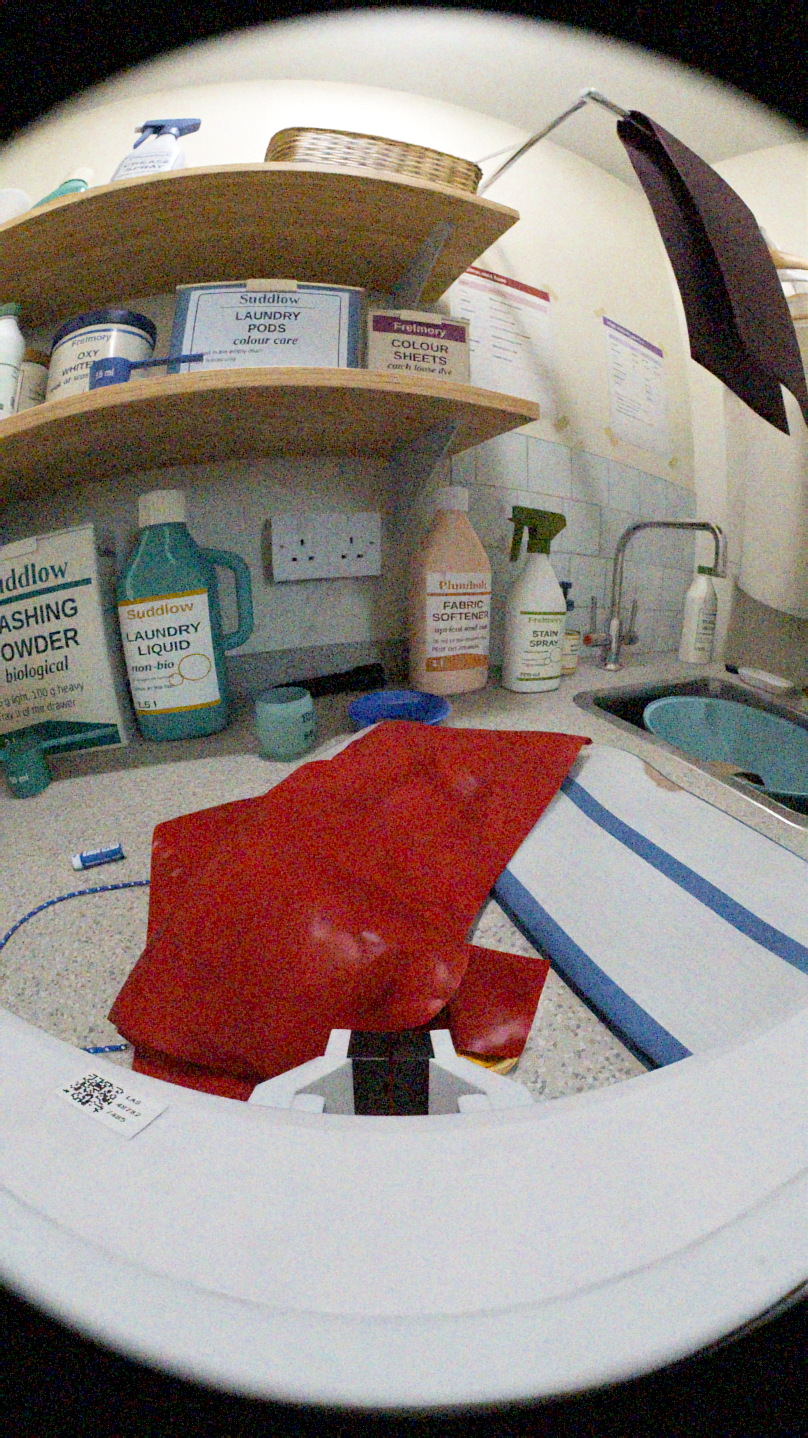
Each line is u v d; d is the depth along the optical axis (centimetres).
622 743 40.5
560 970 16.5
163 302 30.4
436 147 24.8
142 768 35.3
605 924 18.3
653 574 76.8
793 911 15.8
